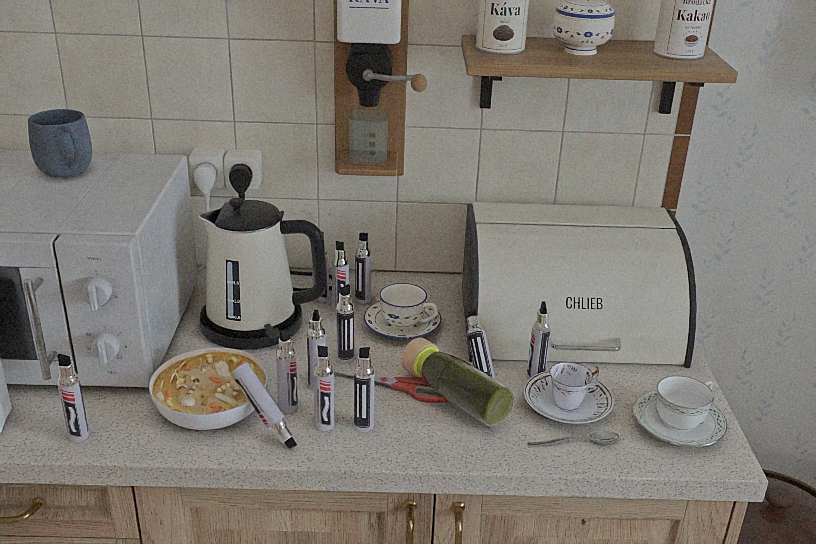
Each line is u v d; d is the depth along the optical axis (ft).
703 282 5.918
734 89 5.287
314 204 5.619
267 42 5.130
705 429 4.403
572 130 5.380
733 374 6.274
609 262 4.946
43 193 4.626
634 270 4.926
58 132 4.647
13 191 4.636
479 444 4.310
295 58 5.174
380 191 5.576
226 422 4.258
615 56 4.769
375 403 4.574
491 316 4.862
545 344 4.669
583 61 4.658
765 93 5.298
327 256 5.337
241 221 4.767
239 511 4.445
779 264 5.851
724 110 5.349
